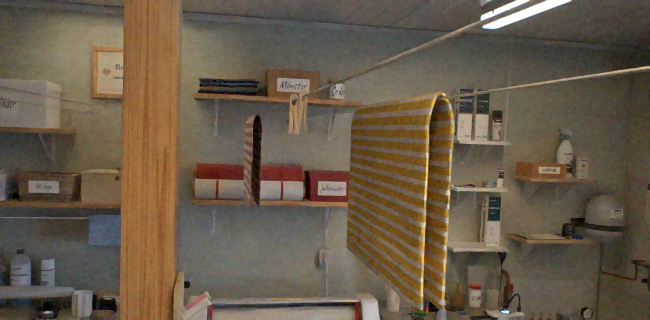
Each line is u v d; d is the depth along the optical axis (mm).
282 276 2938
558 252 3174
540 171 2968
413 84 2992
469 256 3125
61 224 2718
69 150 2699
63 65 2666
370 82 2948
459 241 3107
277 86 2626
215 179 2681
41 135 2671
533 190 3070
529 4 260
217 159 2832
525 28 2837
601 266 3146
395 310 2836
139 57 1025
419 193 916
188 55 2769
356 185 1324
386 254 1083
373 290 3036
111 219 2548
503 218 3146
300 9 2604
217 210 2851
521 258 3181
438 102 927
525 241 2970
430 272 969
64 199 2516
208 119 2809
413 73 2987
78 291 2556
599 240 3088
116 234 2551
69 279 2743
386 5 2458
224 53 2800
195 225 2836
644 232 3091
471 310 2914
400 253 1001
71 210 2721
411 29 2956
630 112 3242
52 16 2642
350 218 1368
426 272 988
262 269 2916
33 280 2713
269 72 2611
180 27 1079
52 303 2575
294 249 2939
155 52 1029
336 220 2969
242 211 2875
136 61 1024
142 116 1033
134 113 1030
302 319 2560
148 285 1058
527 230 3179
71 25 2660
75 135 2699
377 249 1139
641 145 3152
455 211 3090
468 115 2931
